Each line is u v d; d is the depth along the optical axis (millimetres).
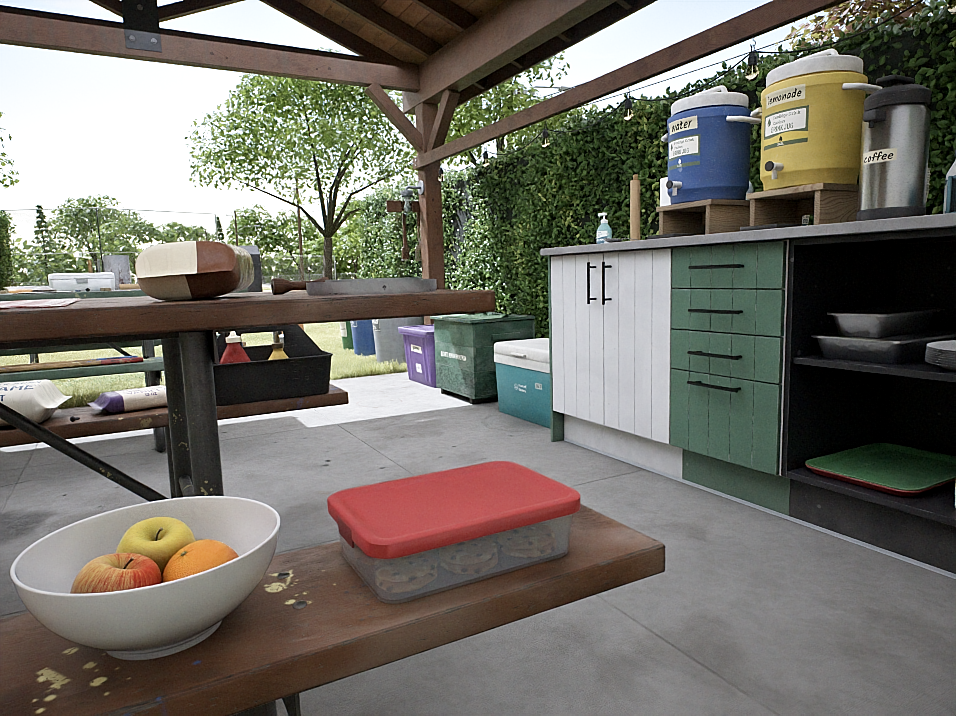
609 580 757
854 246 1997
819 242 1791
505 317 3935
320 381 1884
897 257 2109
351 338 6859
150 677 559
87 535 674
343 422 3543
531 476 845
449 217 5759
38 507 2327
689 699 1186
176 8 4115
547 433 3167
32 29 3767
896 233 1612
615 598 1558
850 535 1836
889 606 1486
